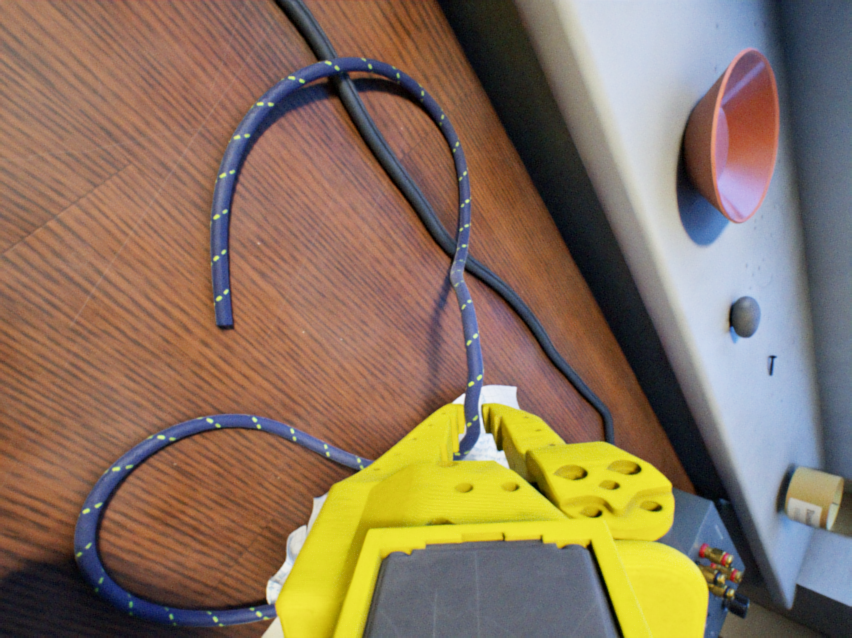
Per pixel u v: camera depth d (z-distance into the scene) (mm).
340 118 186
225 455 178
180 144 152
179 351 161
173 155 151
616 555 52
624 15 196
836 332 502
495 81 261
